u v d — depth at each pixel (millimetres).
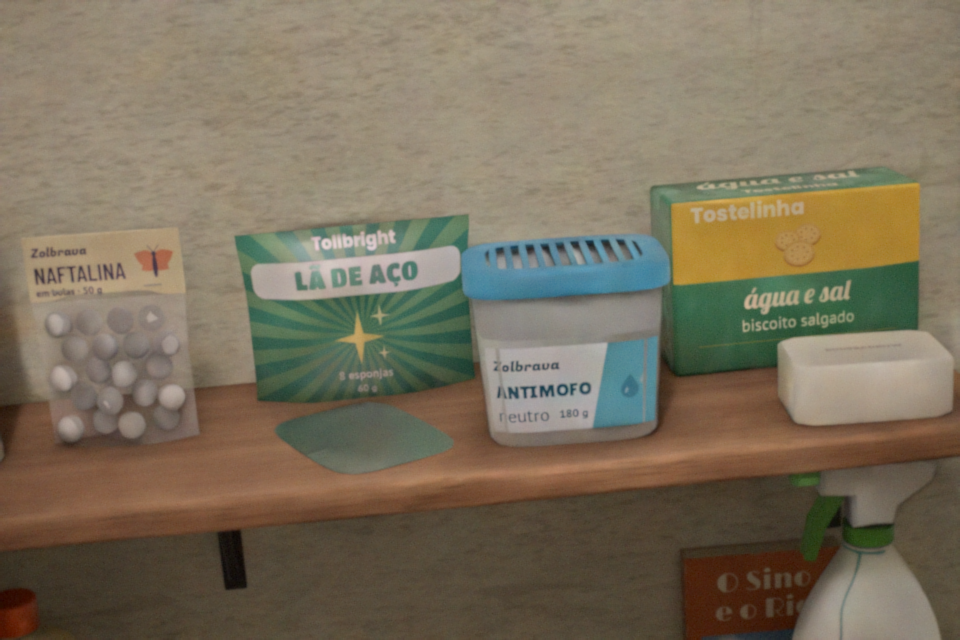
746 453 855
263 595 1079
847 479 968
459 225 977
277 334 969
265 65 980
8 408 1006
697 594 1090
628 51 1002
